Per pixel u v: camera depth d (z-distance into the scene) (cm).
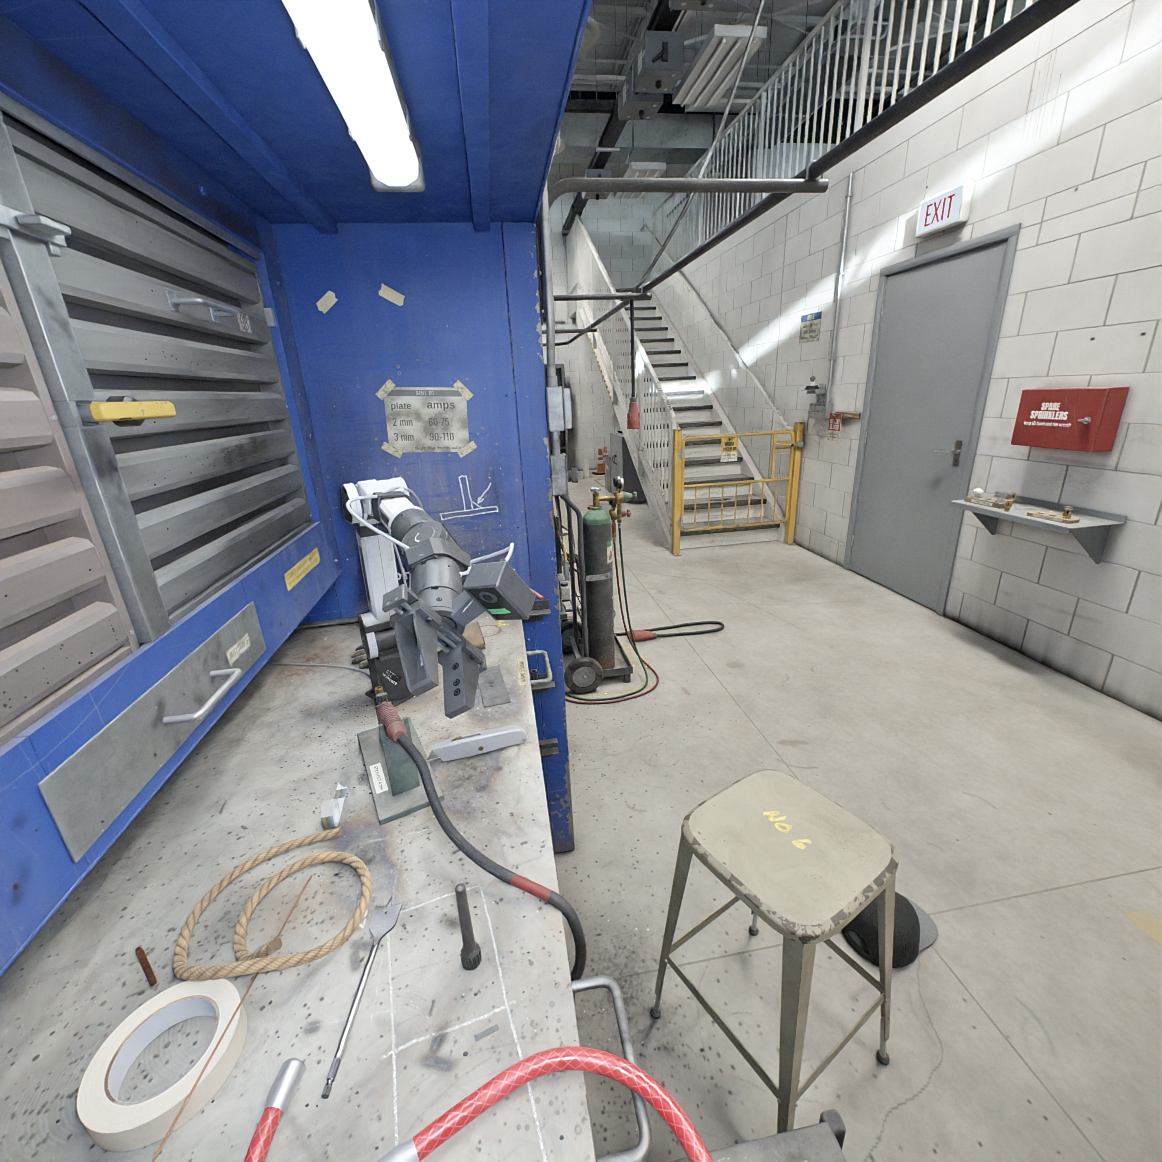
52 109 53.8
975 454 300.2
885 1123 108.1
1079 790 190.9
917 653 290.5
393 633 97.5
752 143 685.3
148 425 66.5
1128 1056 116.7
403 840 69.0
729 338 589.5
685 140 752.9
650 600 381.4
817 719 238.2
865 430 386.5
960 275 299.1
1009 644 291.0
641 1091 42.7
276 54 57.2
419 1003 50.2
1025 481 273.3
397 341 119.8
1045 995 128.9
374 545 90.0
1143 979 131.2
